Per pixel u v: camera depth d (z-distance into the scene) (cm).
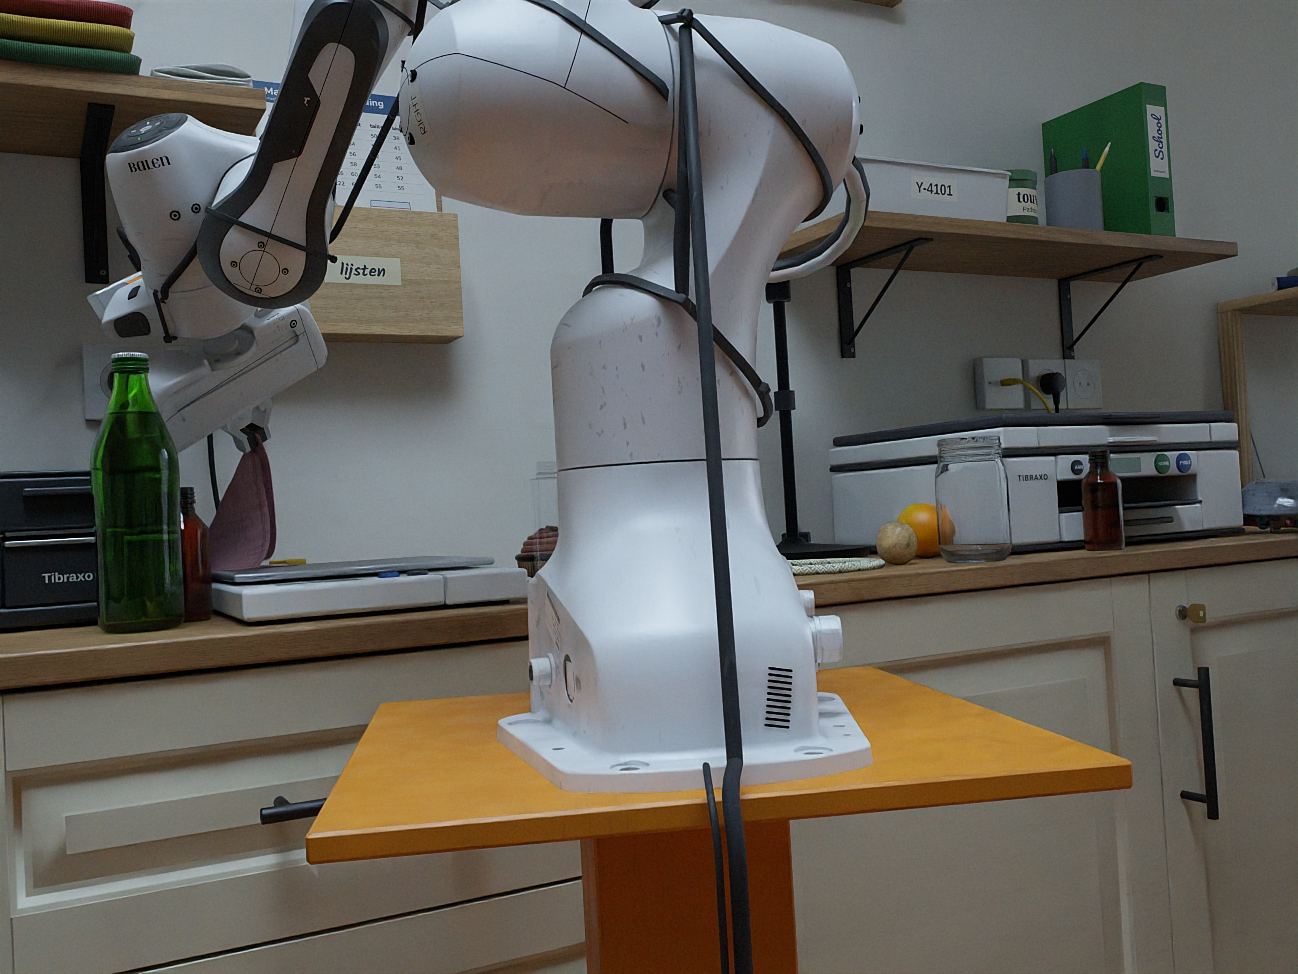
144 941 85.3
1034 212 175.9
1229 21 224.3
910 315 185.1
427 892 94.9
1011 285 195.3
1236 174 223.1
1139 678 133.4
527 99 58.0
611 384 59.9
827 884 112.8
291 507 140.3
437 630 95.7
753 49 62.2
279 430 140.1
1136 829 132.0
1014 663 125.8
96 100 114.4
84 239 131.0
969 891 120.8
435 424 148.9
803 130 63.0
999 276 194.1
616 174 61.1
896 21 186.6
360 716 93.1
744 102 61.5
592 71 58.7
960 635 121.7
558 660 59.8
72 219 130.9
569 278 158.4
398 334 140.7
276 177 91.1
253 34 140.9
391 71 148.4
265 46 141.4
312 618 99.6
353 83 89.2
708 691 51.6
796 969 60.0
